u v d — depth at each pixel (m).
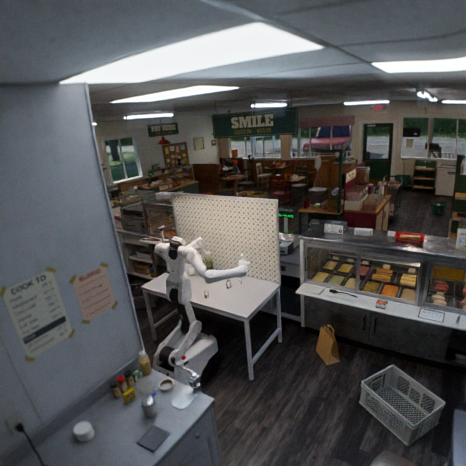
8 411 1.485
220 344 3.823
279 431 2.693
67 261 1.699
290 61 1.698
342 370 3.292
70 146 1.621
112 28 0.808
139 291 4.829
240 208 3.423
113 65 1.312
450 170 8.836
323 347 3.446
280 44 1.232
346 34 1.105
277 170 11.936
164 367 3.151
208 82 2.366
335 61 1.762
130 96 2.820
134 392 1.958
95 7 0.643
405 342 3.213
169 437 1.692
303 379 3.222
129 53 1.150
